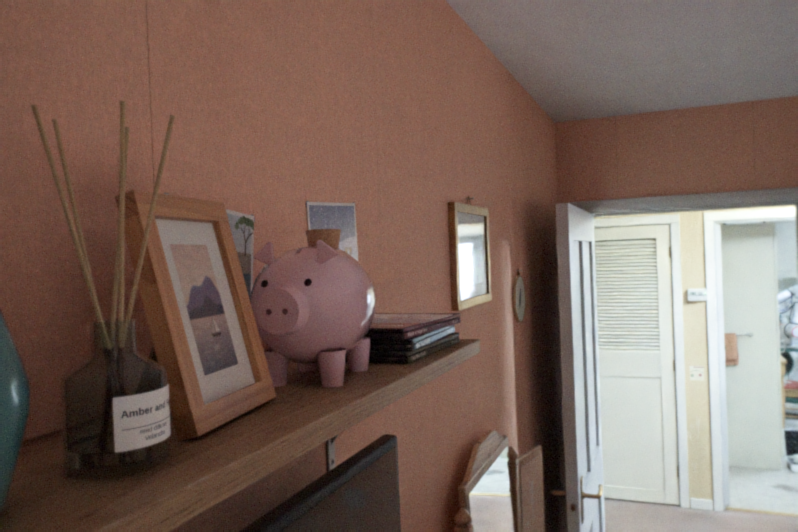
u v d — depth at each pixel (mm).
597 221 4833
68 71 535
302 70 887
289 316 599
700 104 2723
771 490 4920
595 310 2866
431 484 1307
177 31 659
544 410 2506
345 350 646
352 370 723
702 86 2415
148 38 621
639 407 4776
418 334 793
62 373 521
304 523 635
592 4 1562
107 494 362
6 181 482
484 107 1802
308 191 892
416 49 1310
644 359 4749
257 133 783
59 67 528
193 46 681
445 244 1441
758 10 1647
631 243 4766
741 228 5403
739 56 2046
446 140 1473
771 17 1702
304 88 891
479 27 1691
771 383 5348
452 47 1540
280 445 460
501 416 1866
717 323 4589
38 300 503
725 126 2729
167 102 642
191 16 679
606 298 4840
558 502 2739
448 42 1512
